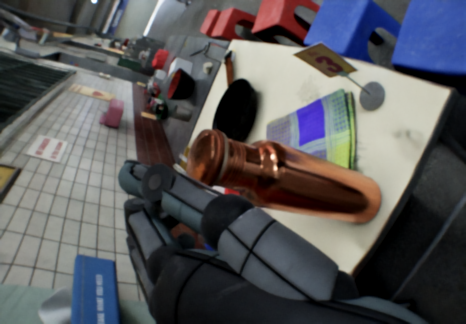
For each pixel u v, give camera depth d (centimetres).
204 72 121.6
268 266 8.8
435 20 52.8
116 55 577.3
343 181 31.4
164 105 161.8
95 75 246.4
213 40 122.9
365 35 80.3
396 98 36.7
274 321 7.5
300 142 54.1
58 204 68.4
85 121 131.3
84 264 42.6
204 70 114.2
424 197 86.2
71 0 601.6
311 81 56.5
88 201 76.9
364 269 103.3
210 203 11.5
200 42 142.2
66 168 86.2
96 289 39.1
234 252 9.7
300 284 8.2
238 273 9.2
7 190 60.8
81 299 35.7
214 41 121.1
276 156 26.7
